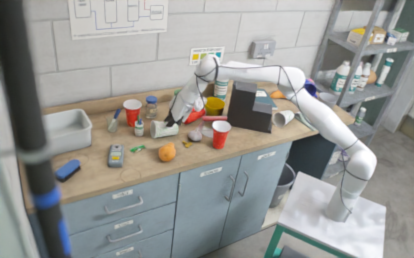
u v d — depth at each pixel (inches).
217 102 67.69
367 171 47.46
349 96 86.77
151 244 62.70
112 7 52.85
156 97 62.21
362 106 128.56
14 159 45.74
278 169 70.36
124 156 53.67
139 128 57.19
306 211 55.54
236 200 68.98
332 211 54.06
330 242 50.94
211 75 48.34
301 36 78.81
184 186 57.54
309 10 75.34
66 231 22.81
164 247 65.58
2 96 48.30
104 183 48.41
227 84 69.35
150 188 53.41
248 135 63.21
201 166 56.78
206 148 58.29
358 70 84.09
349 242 51.42
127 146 55.75
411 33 116.56
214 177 60.44
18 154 17.68
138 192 52.52
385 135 139.11
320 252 86.62
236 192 67.18
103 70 58.59
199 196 61.50
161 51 62.31
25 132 16.76
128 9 54.38
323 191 60.06
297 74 48.58
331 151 81.05
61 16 49.79
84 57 55.42
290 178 89.50
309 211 55.63
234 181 61.80
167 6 57.53
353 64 76.82
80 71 56.51
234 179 64.09
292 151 93.47
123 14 54.44
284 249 70.84
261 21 70.16
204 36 65.19
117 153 52.35
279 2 69.57
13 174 38.67
